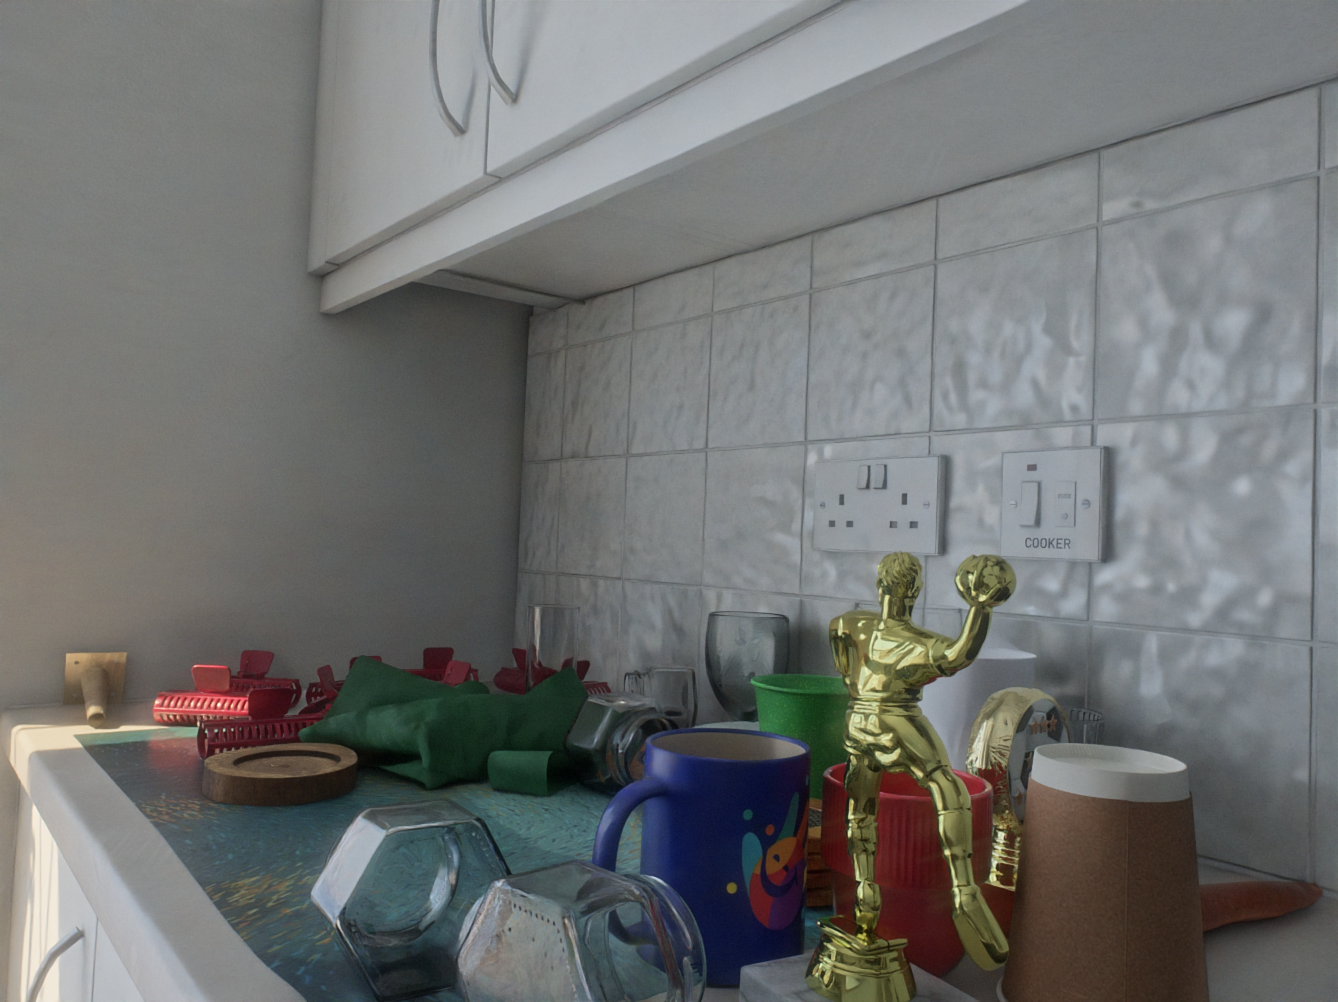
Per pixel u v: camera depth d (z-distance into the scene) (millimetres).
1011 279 828
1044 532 782
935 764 376
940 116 729
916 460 882
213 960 467
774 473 1032
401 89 1048
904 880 454
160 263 1153
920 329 898
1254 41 608
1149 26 595
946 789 371
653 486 1191
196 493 1175
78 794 738
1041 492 786
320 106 1250
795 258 1027
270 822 685
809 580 986
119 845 626
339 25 1210
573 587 1313
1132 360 744
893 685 389
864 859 406
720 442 1101
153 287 1149
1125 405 746
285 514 1237
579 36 778
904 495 894
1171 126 740
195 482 1174
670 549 1159
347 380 1285
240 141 1208
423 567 1346
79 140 1105
